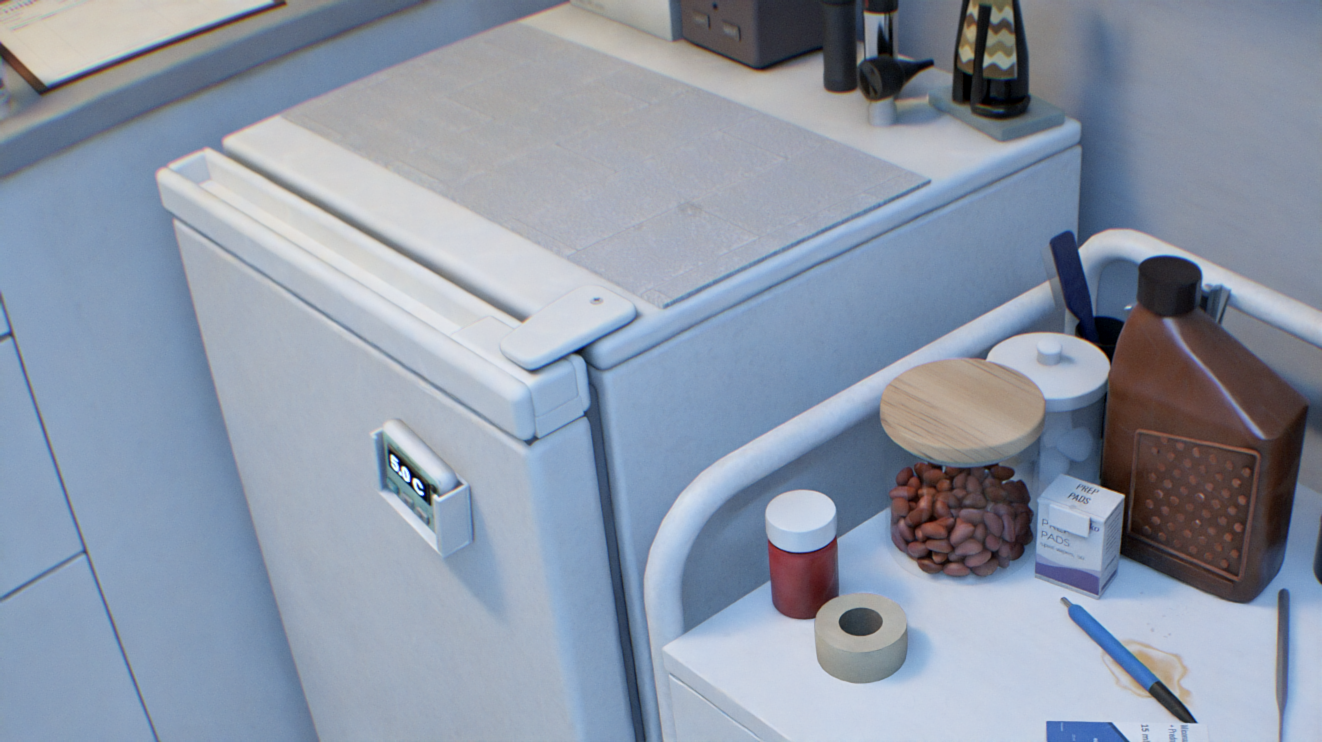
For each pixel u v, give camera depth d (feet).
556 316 3.336
